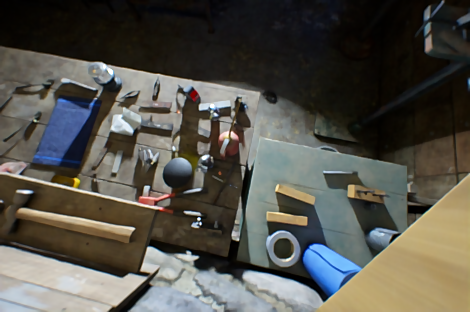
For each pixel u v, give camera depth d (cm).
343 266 46.8
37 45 205.0
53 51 202.7
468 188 5.3
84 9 216.4
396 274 6.9
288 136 174.3
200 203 73.9
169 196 72.9
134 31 207.4
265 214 72.5
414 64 146.5
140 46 202.3
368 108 179.8
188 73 192.9
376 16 161.4
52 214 43.4
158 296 40.5
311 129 175.6
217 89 86.2
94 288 33.7
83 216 44.7
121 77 88.7
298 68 192.0
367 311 7.9
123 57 199.2
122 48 202.0
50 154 79.6
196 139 80.5
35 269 35.4
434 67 128.6
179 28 207.1
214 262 65.5
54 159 79.0
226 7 213.4
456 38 73.0
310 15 208.2
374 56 194.0
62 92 87.3
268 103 182.9
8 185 46.8
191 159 78.3
